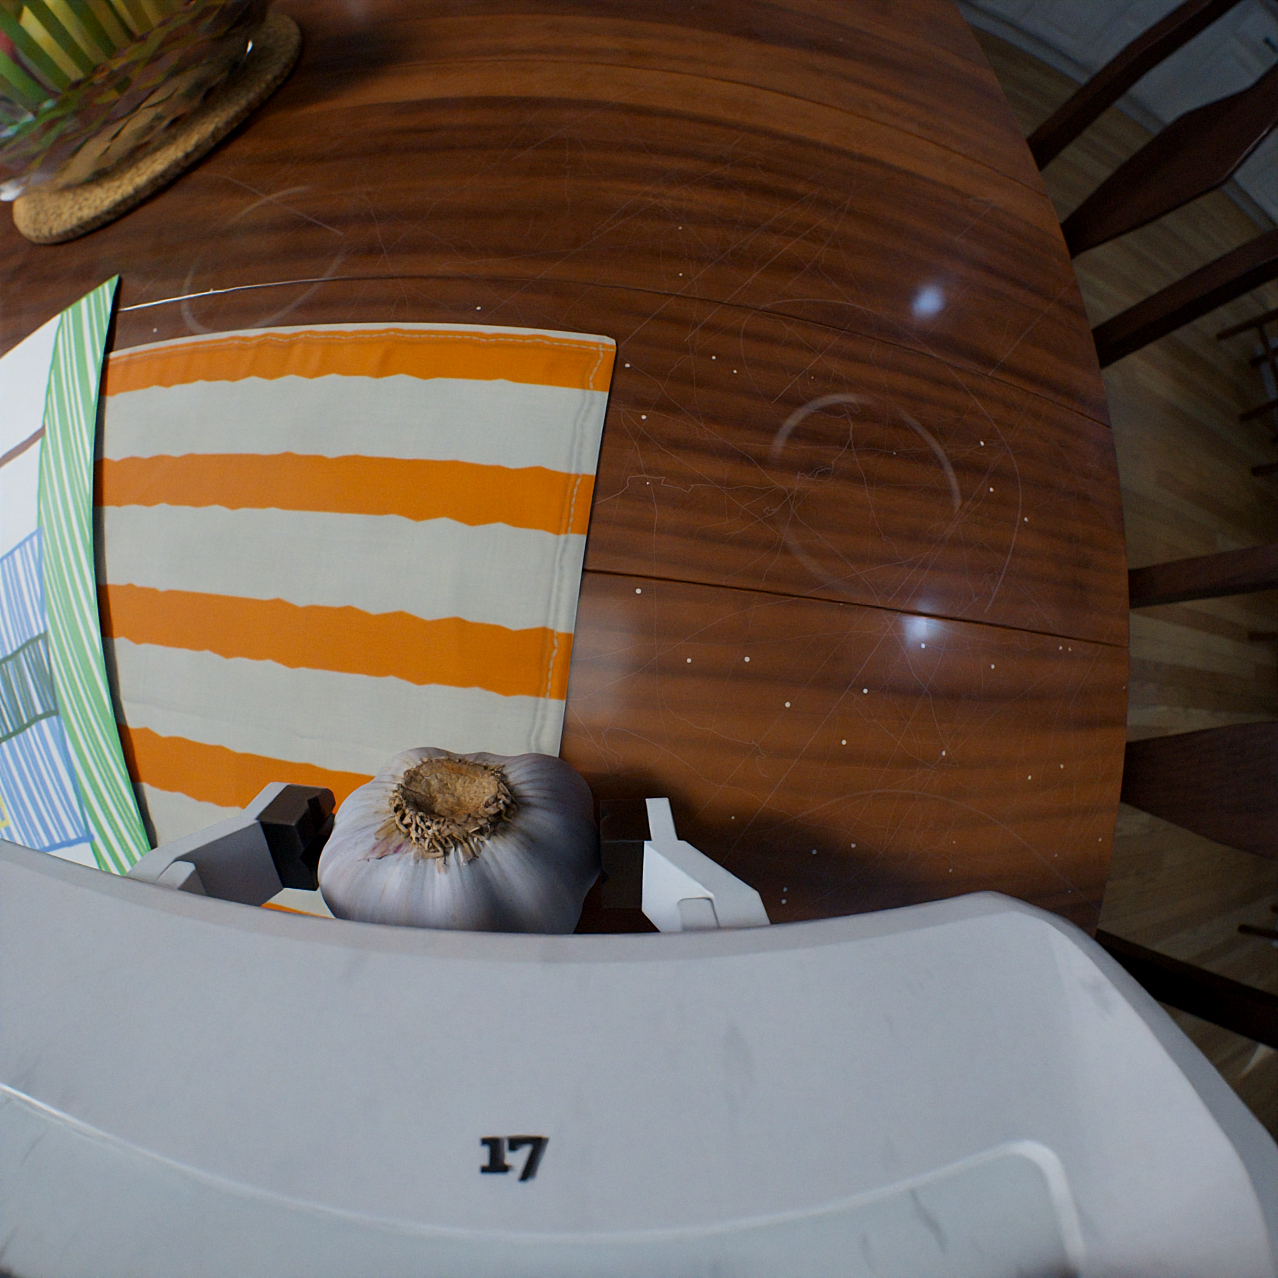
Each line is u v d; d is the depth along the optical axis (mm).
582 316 148
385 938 57
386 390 138
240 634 128
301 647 130
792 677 149
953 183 176
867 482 156
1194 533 1146
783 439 153
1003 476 164
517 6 156
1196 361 1237
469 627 137
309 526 133
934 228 171
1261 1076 1156
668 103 160
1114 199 388
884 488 157
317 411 134
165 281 128
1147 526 1109
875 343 161
